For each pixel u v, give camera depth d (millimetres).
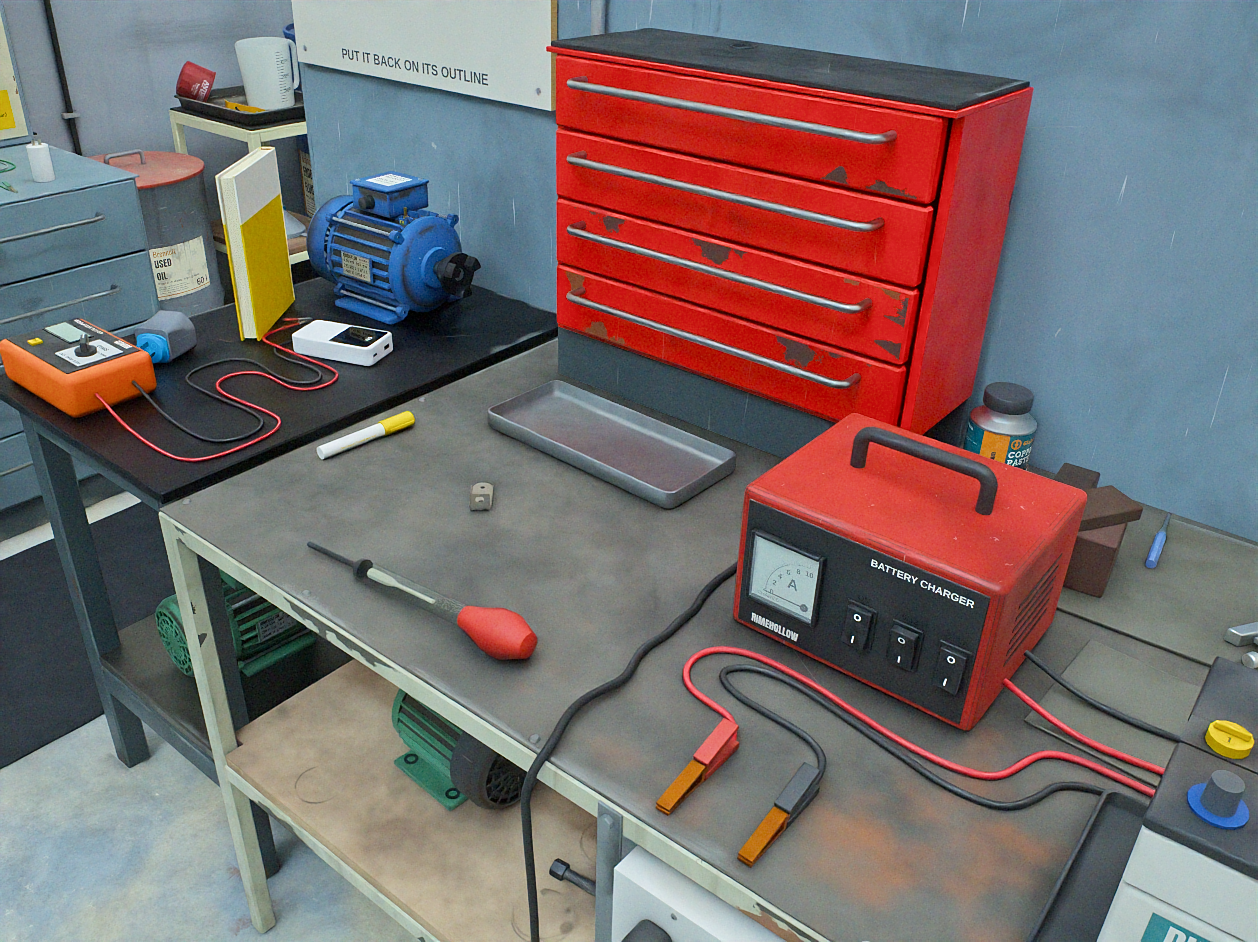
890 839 791
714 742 842
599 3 1455
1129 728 897
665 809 805
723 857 773
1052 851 785
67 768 1752
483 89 1661
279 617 1608
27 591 2157
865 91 1040
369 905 1543
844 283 1131
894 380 1137
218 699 1285
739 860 770
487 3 1590
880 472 957
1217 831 566
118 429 1313
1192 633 1012
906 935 719
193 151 3187
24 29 2710
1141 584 1081
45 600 2133
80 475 2392
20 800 1689
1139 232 1154
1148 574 1097
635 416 1345
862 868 767
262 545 1103
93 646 1628
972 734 891
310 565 1074
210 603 1322
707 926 768
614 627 1002
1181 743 624
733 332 1248
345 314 1661
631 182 1260
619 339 1366
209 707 1282
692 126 1177
